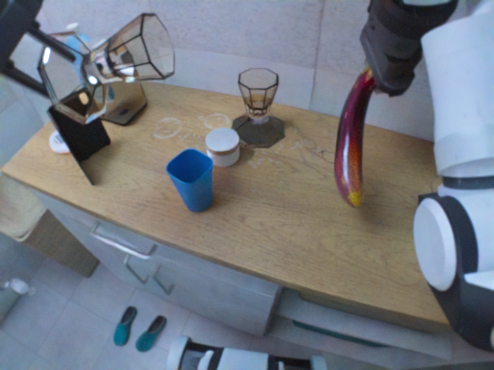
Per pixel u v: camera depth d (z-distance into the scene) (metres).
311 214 0.489
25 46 0.833
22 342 1.106
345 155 0.391
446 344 0.657
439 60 0.203
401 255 0.431
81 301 1.243
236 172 0.554
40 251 0.940
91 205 0.516
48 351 1.087
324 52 0.545
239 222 0.485
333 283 0.411
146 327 1.175
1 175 1.012
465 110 0.194
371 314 0.673
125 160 0.586
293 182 0.534
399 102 0.561
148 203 0.515
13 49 0.229
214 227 0.481
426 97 0.526
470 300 0.161
